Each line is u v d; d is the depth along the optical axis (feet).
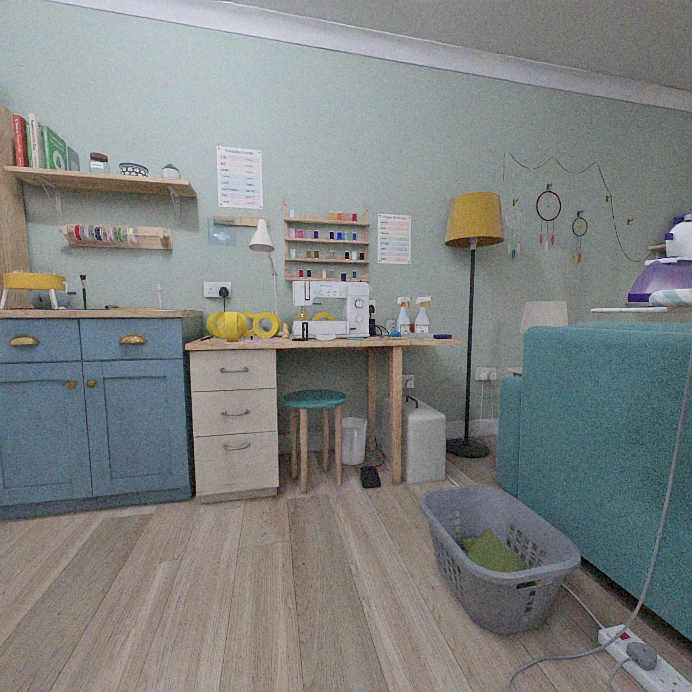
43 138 5.246
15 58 5.422
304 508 5.032
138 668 2.768
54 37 5.505
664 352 2.753
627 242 8.411
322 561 3.960
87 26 5.586
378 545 4.234
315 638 3.024
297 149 6.495
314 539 4.344
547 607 3.076
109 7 5.599
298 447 7.032
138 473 4.951
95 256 5.936
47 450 4.664
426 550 4.145
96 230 5.595
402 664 2.802
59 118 5.626
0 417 4.504
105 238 5.757
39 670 2.752
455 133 7.156
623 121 8.037
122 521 4.715
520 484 4.455
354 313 5.657
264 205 6.464
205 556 4.040
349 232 6.871
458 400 7.806
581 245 8.123
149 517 4.808
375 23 6.184
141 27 5.751
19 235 5.466
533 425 4.185
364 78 6.637
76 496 4.777
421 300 6.436
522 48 6.765
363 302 5.672
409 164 7.004
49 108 5.583
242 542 4.286
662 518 2.432
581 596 3.475
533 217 7.763
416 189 7.090
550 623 3.172
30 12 5.406
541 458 4.082
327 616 3.243
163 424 4.960
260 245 5.564
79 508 4.950
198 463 4.927
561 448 3.789
